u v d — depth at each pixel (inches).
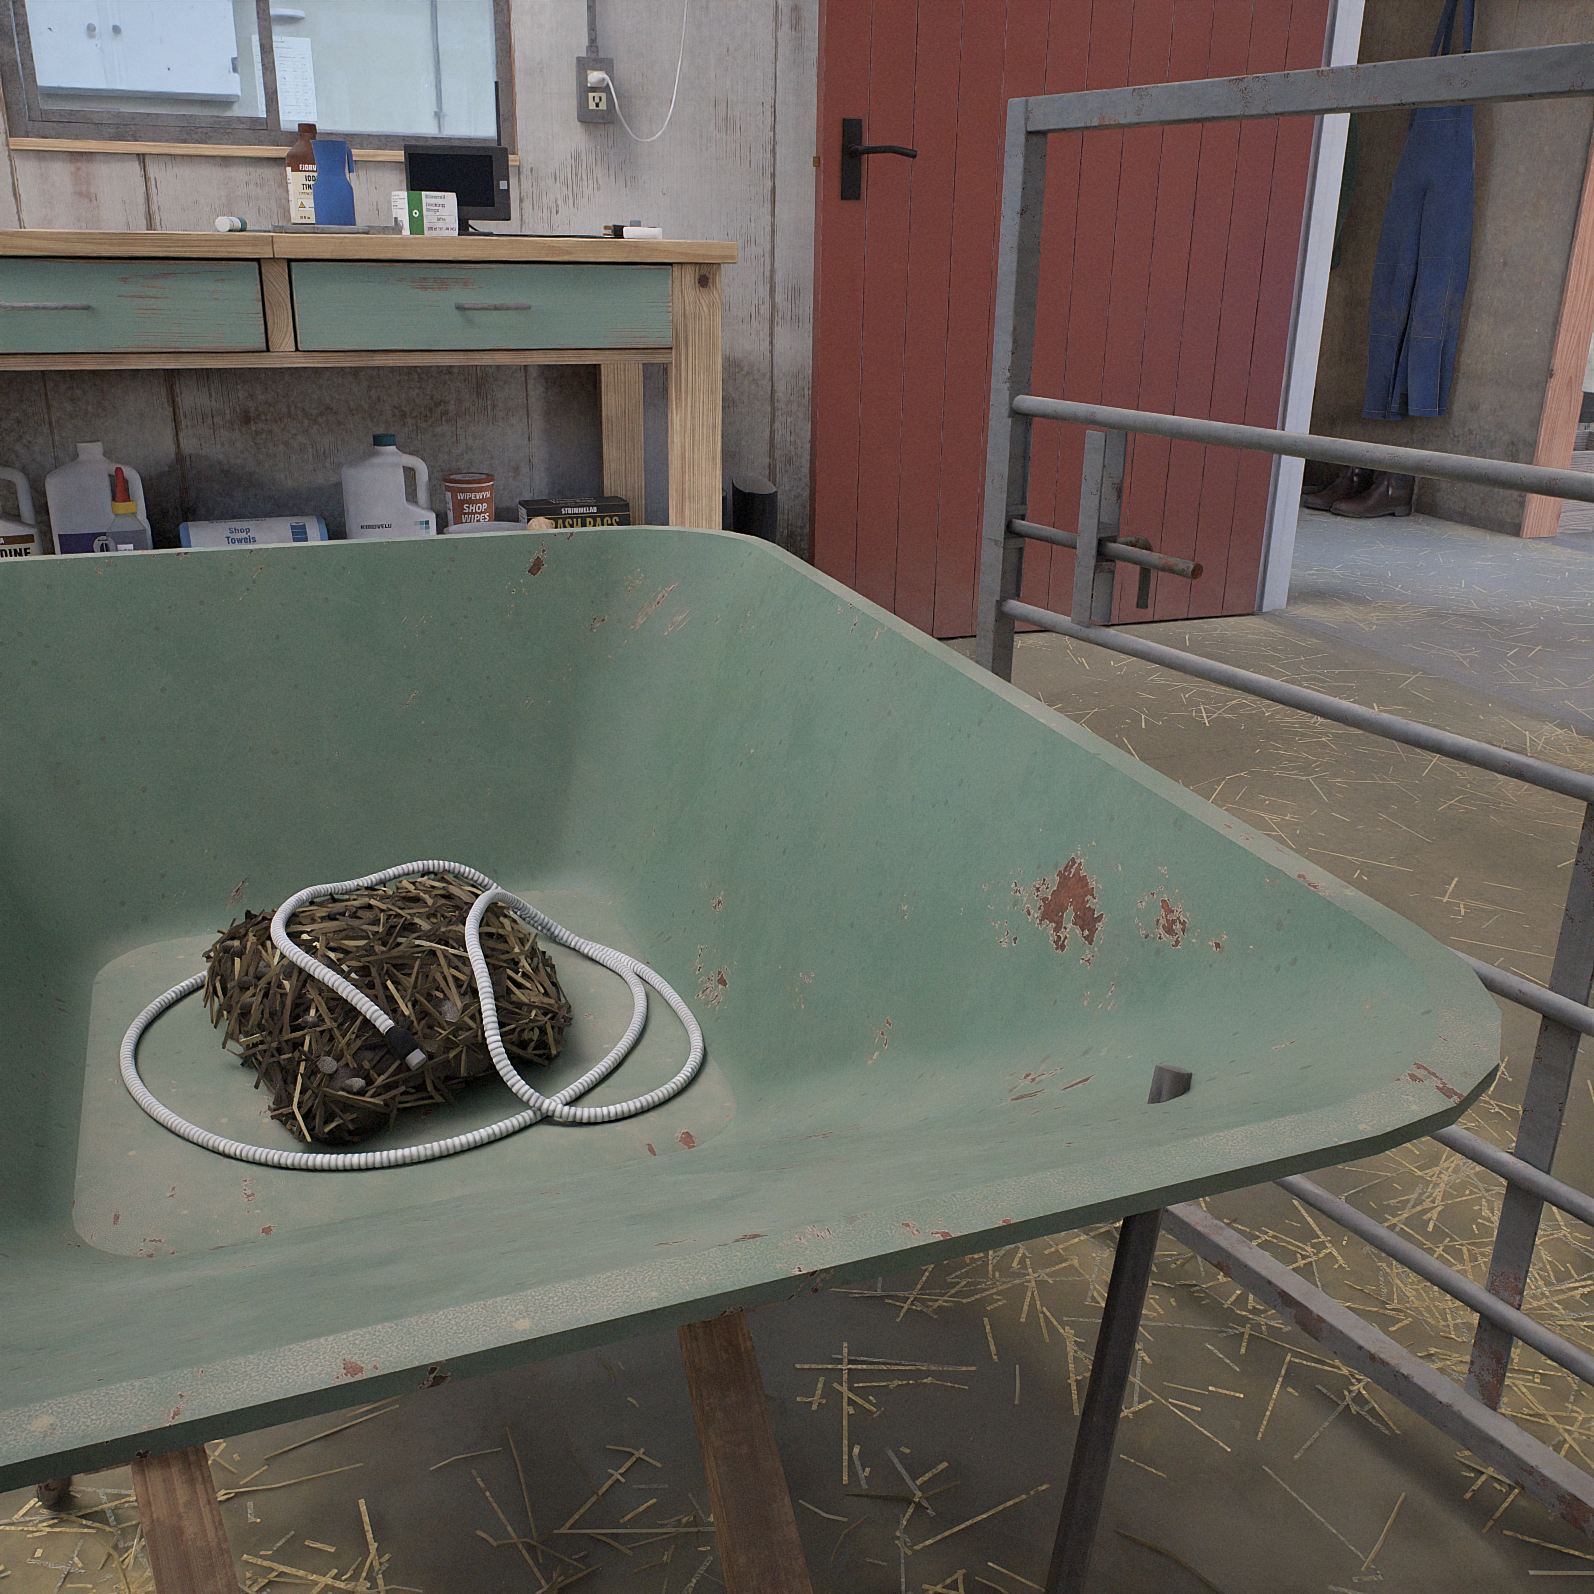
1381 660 131.53
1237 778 101.75
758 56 120.46
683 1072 33.22
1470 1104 15.95
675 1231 15.08
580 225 119.95
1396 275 198.62
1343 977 19.55
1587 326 180.76
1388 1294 51.78
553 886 43.19
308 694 41.87
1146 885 23.73
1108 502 46.79
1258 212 132.34
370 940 33.16
